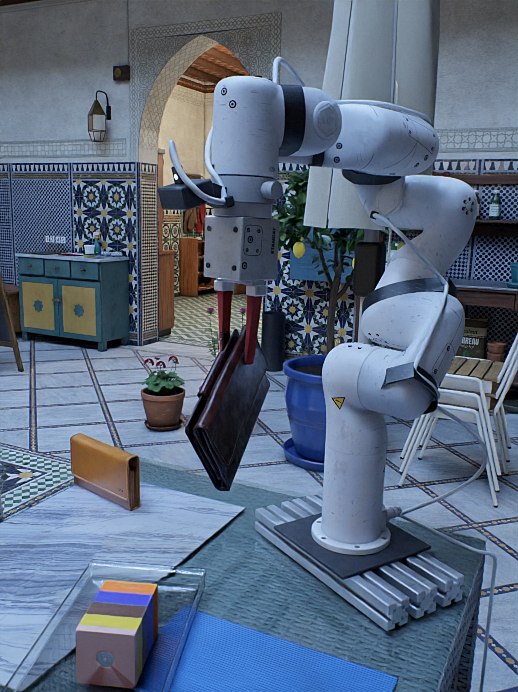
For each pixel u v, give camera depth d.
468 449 3.803
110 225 6.287
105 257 6.109
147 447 3.697
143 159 6.084
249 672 0.809
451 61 4.714
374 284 1.673
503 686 1.890
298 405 3.394
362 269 1.679
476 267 4.881
